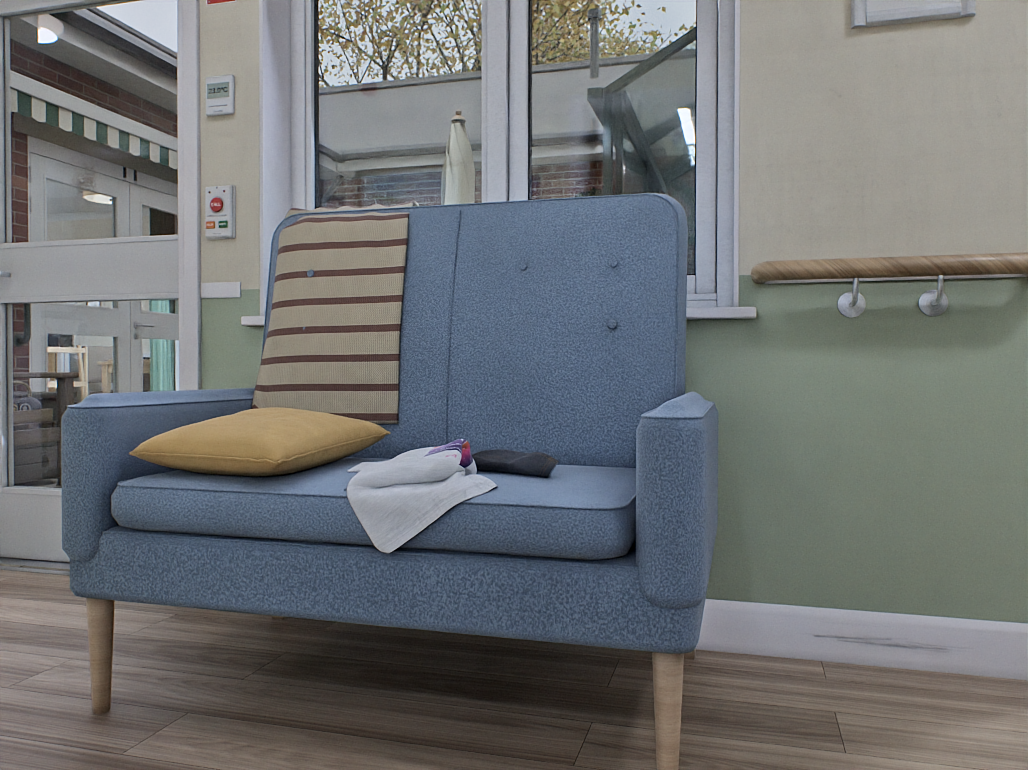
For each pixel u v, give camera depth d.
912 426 1.853
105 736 1.504
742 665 1.871
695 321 1.981
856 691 1.720
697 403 1.557
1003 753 1.443
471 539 1.335
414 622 1.381
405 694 1.701
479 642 2.025
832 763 1.405
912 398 1.852
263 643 2.015
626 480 1.542
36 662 1.882
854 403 1.885
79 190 2.808
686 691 1.719
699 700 1.672
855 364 1.884
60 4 2.793
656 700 1.302
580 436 1.818
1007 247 1.795
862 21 1.852
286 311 2.060
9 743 1.475
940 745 1.474
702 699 1.677
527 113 2.271
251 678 1.787
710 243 2.134
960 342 1.823
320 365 1.999
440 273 1.956
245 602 1.470
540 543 1.303
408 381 1.935
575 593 1.303
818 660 1.901
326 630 2.116
